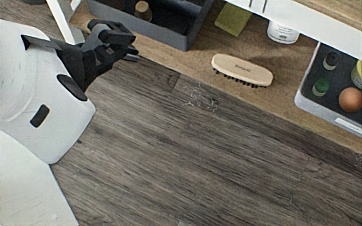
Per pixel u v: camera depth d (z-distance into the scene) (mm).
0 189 1545
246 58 1451
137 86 1644
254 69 1397
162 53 1457
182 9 1443
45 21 1711
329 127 1394
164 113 1619
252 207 1538
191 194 1551
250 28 1475
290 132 1599
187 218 1531
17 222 1518
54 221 1519
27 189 1545
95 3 1406
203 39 1467
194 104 1626
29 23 1710
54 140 455
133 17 1387
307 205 1537
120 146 1593
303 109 1403
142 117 1616
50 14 1718
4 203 1534
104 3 1463
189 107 1624
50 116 451
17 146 1582
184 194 1550
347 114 1400
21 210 1528
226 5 1472
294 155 1579
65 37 1603
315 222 1523
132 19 1401
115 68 1662
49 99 449
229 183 1558
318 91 1370
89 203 1546
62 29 1548
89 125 1611
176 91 1638
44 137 456
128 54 612
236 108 1621
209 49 1459
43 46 464
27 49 439
